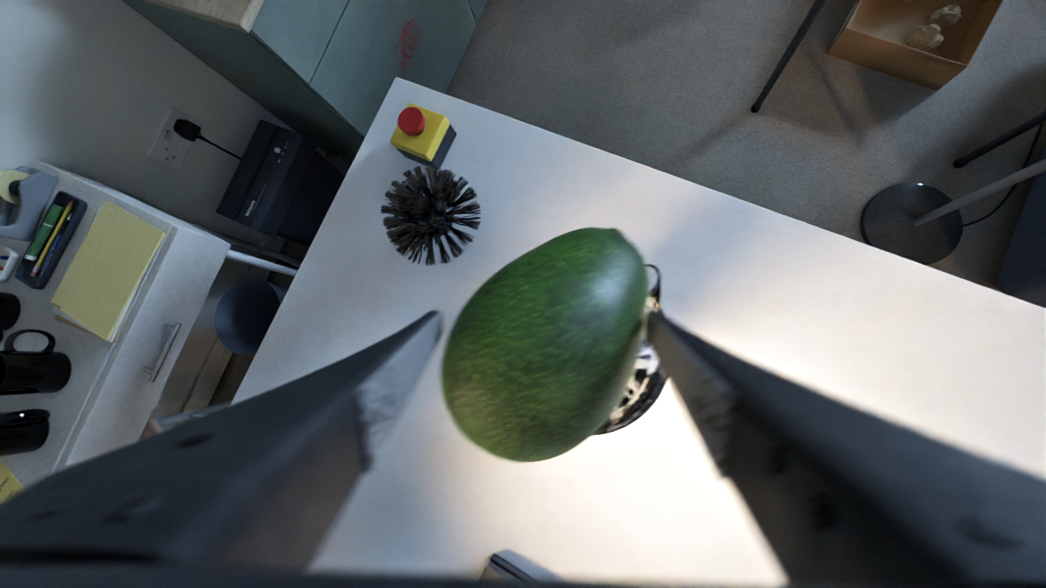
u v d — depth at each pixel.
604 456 0.584
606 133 1.462
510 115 1.540
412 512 0.624
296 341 0.698
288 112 1.295
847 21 1.280
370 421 0.093
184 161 1.219
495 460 0.611
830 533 0.056
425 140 0.641
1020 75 1.248
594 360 0.134
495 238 0.657
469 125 0.691
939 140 1.265
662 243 0.608
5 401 0.852
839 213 1.290
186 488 0.055
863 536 0.050
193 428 0.071
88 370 0.823
